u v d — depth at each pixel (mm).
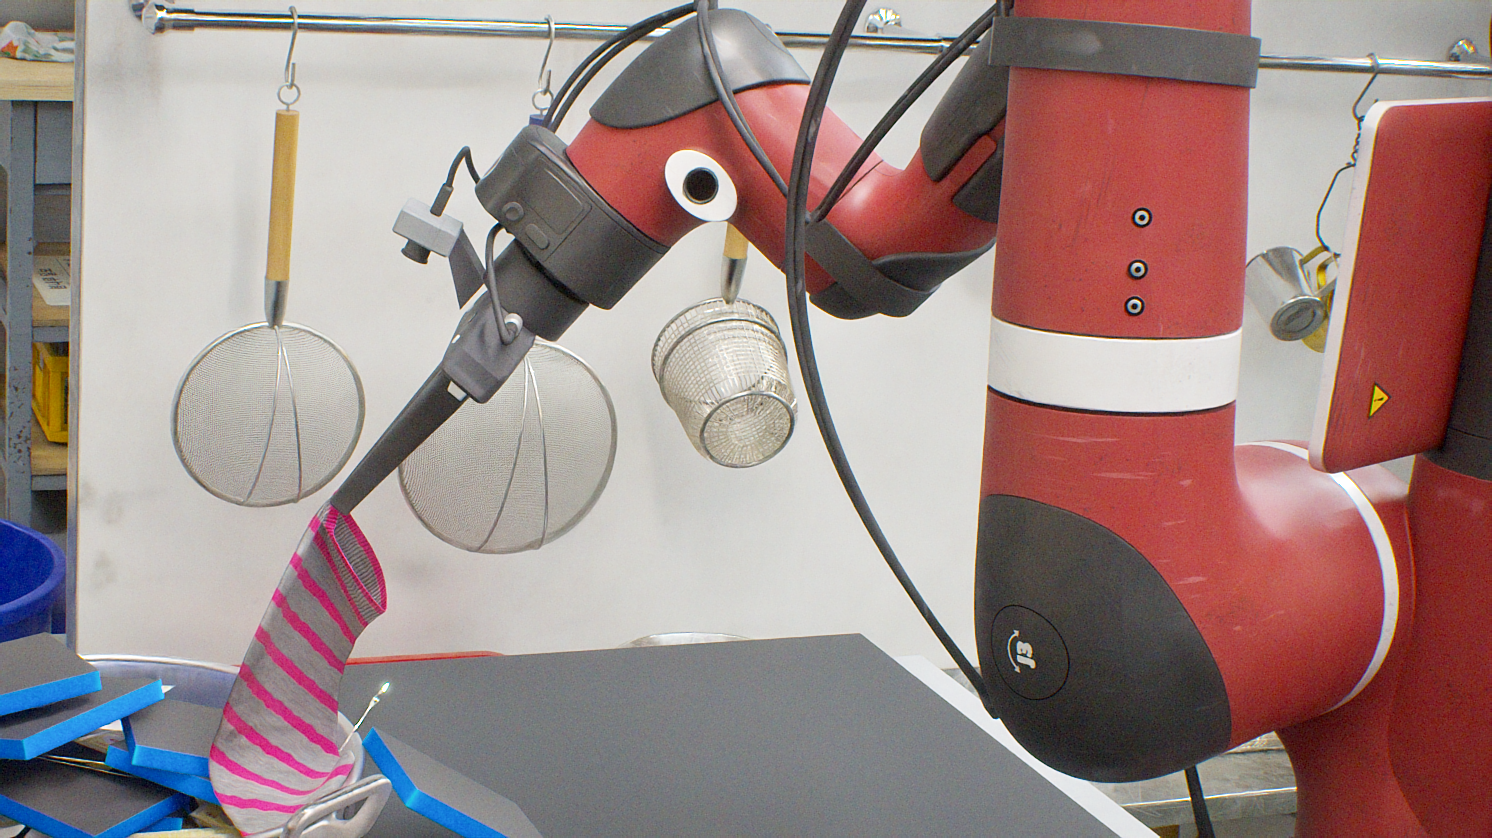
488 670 1838
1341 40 2643
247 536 2377
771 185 1302
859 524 2619
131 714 1525
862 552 2631
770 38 1319
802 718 1793
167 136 2227
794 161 1049
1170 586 990
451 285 2370
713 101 1297
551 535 2327
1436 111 1001
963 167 1234
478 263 1384
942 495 2644
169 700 1582
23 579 2791
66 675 1474
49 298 4241
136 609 2360
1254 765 2584
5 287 4368
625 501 2511
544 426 2258
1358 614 1067
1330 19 2630
